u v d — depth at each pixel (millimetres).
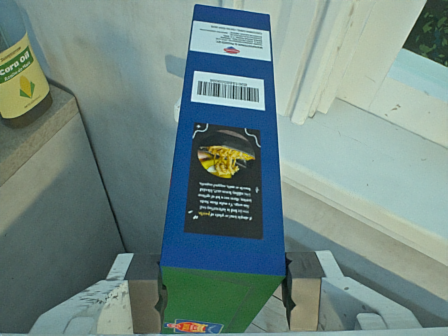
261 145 140
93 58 592
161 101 583
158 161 725
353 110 461
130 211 1000
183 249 113
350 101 466
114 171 866
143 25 485
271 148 140
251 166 134
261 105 151
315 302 109
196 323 158
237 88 155
